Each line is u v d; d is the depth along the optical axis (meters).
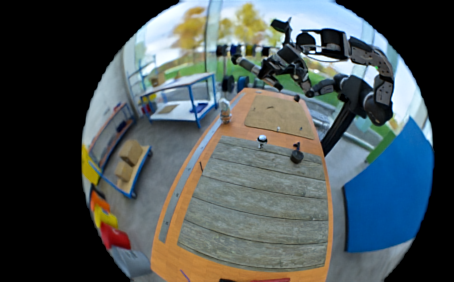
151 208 0.811
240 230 0.238
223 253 0.193
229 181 0.318
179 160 1.288
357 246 0.558
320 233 0.239
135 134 1.500
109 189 0.567
